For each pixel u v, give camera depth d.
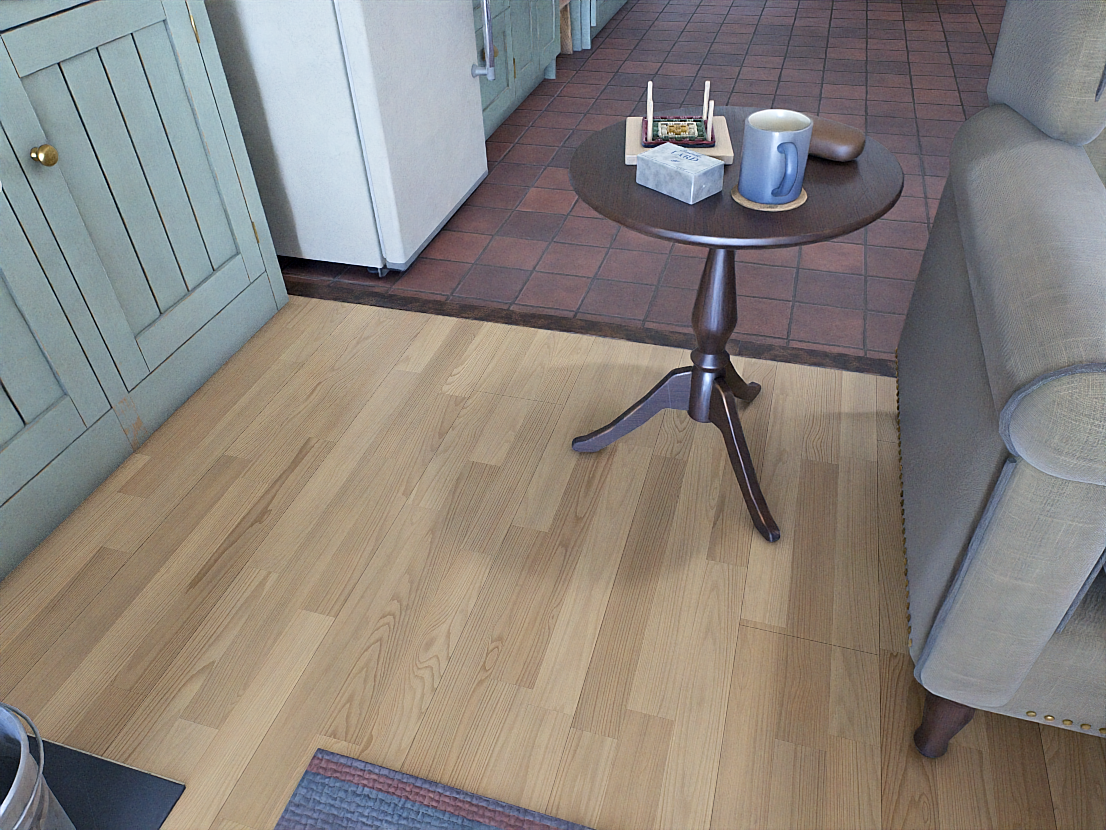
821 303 1.864
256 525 1.389
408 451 1.522
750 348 1.732
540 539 1.340
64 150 1.307
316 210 1.945
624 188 1.072
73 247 1.343
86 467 1.444
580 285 1.968
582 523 1.364
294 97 1.770
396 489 1.444
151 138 1.478
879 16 3.736
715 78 3.138
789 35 3.554
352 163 1.832
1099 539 0.692
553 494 1.419
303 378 1.715
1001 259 0.792
